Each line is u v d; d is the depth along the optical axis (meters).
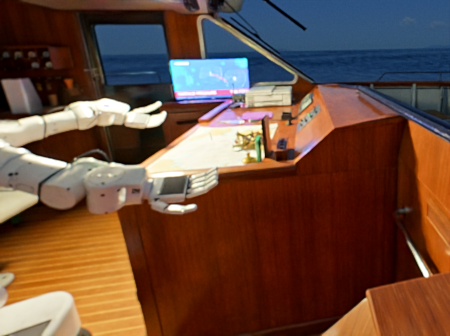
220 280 1.043
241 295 1.074
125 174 0.604
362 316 0.258
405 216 0.996
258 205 1.001
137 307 1.307
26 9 2.262
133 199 0.606
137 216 0.933
